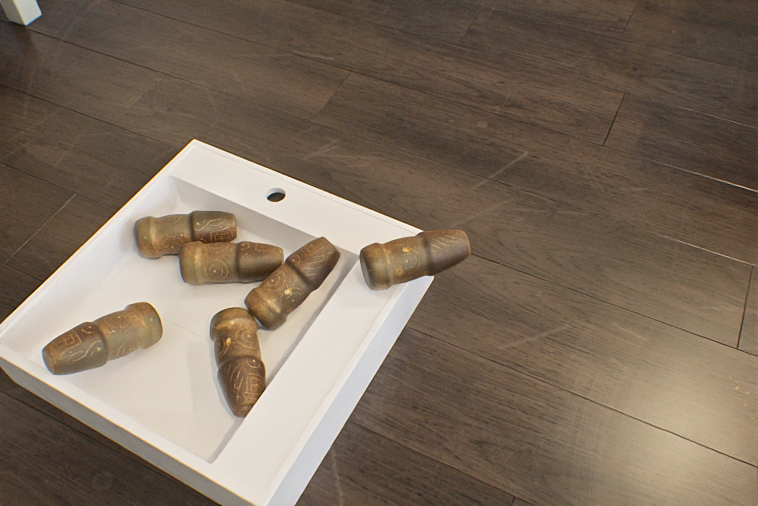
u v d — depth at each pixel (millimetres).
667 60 1584
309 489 972
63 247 1251
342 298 1039
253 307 1040
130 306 1037
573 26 1670
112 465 996
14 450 1011
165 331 1091
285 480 877
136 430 907
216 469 876
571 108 1480
